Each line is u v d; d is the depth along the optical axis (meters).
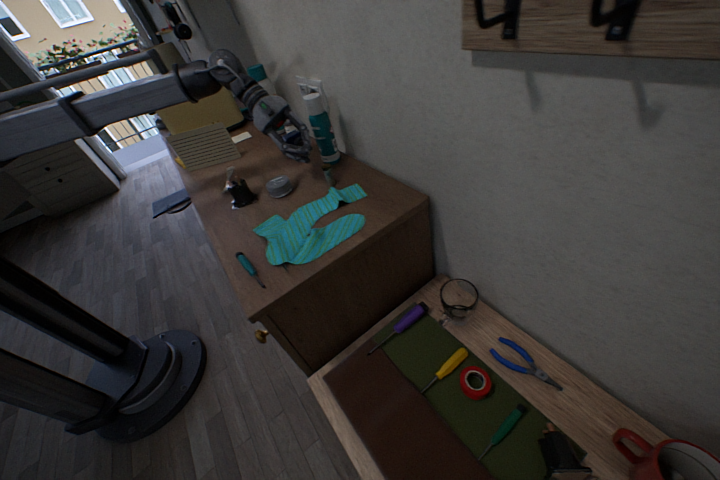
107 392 1.189
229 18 1.091
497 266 0.604
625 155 0.321
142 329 1.610
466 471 0.473
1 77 2.515
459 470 0.476
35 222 2.953
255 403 1.192
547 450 0.446
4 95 0.603
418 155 0.617
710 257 0.309
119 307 1.778
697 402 0.409
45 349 1.651
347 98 0.723
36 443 1.260
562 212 0.419
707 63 0.241
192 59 2.208
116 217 2.662
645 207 0.333
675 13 0.229
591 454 0.464
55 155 2.685
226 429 1.142
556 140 0.372
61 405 1.033
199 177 0.957
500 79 0.388
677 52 0.239
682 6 0.225
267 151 0.997
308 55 0.764
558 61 0.324
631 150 0.314
